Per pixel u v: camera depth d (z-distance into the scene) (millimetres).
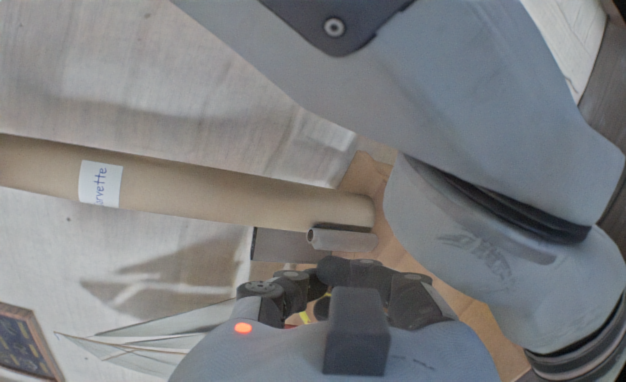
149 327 476
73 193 291
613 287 66
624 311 68
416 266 382
